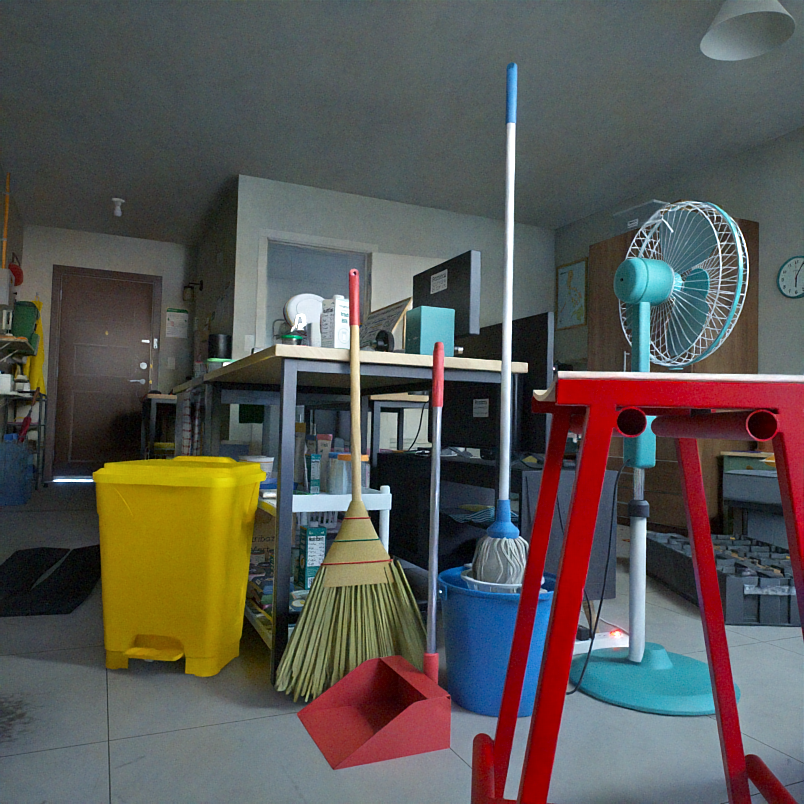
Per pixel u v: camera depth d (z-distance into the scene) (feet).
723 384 2.110
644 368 5.509
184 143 14.783
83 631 6.442
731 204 14.623
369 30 10.369
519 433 6.921
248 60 11.322
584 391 2.157
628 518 14.668
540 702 2.133
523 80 11.730
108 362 22.156
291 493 5.301
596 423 2.148
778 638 6.817
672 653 5.893
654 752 4.311
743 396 2.102
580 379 2.213
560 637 2.134
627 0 9.482
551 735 2.125
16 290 20.166
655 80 11.611
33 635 6.285
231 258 17.030
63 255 21.690
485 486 6.862
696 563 3.175
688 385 2.122
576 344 19.223
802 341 13.011
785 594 7.227
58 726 4.445
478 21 10.065
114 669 5.487
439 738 4.264
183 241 22.873
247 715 4.693
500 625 4.717
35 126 14.122
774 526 10.334
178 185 17.435
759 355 13.851
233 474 5.452
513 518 7.376
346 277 23.862
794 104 12.318
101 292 22.120
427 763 4.091
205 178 16.880
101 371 22.064
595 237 18.660
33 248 21.348
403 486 8.763
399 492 8.871
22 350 18.513
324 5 9.780
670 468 13.446
